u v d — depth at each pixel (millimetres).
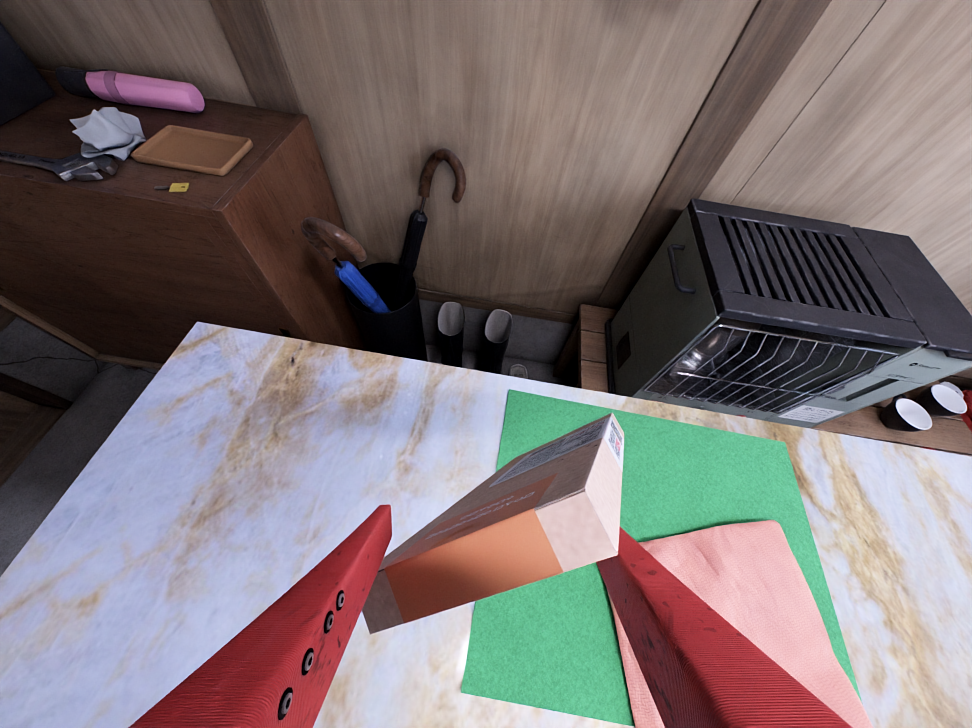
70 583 369
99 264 758
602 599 406
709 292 611
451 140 774
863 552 465
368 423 491
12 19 685
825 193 768
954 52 557
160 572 381
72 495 411
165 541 396
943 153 676
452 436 493
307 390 508
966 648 418
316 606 66
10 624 348
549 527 83
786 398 817
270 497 430
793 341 801
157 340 1092
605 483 102
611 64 625
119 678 335
